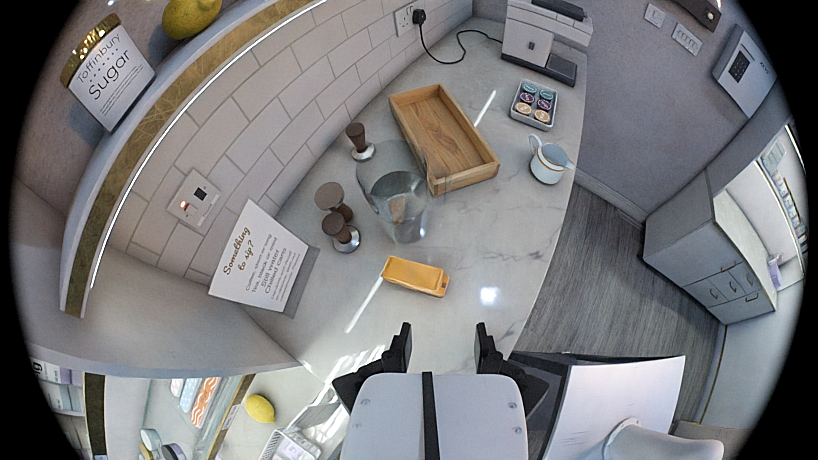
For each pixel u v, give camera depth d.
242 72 0.307
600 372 0.363
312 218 0.545
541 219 0.489
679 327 0.962
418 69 0.725
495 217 0.502
